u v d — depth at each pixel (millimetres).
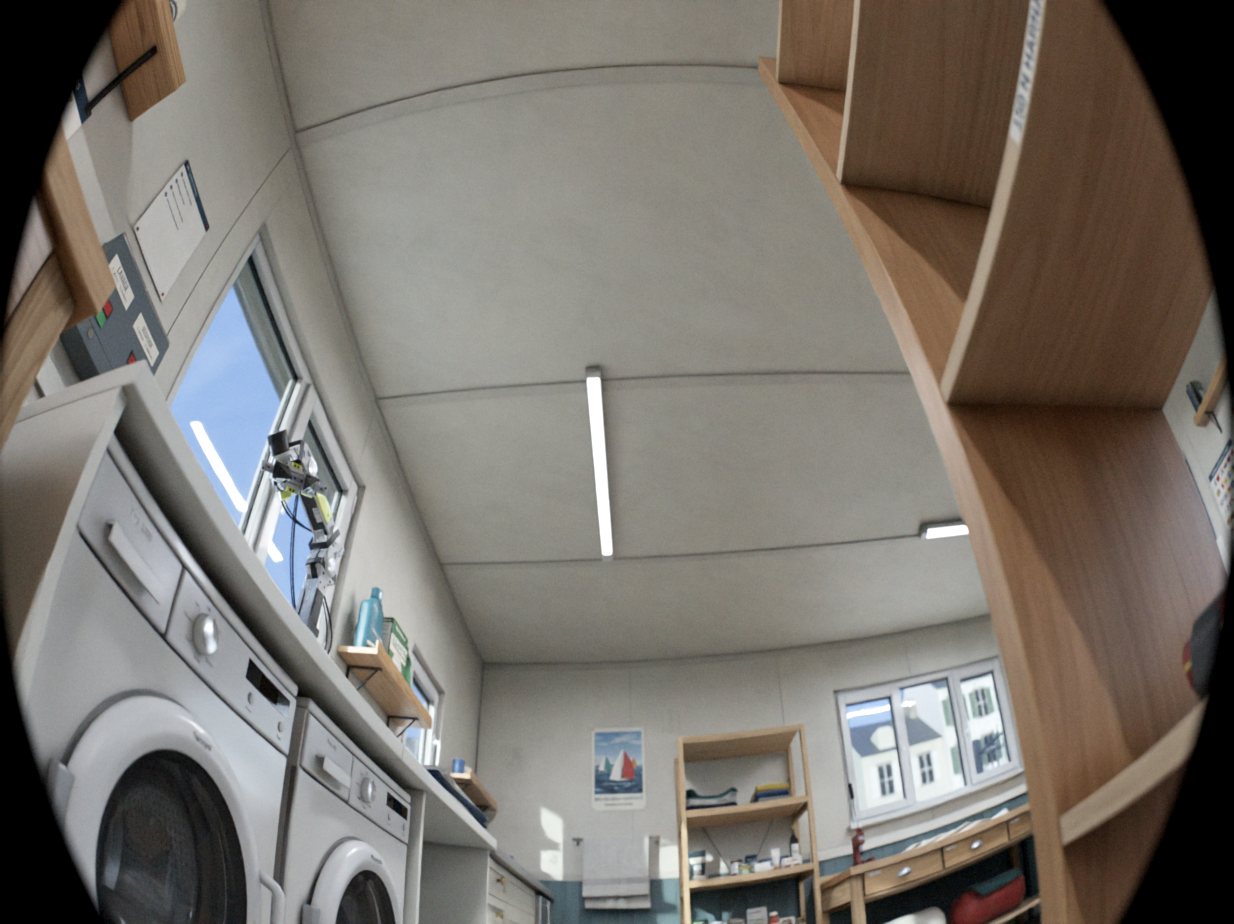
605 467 2960
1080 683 364
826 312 2396
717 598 3919
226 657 734
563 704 4354
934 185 782
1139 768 219
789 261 2236
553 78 1738
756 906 3417
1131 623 381
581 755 4128
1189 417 2281
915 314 628
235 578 757
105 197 834
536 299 2361
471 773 3318
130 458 572
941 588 4019
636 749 4129
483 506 3237
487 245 2182
